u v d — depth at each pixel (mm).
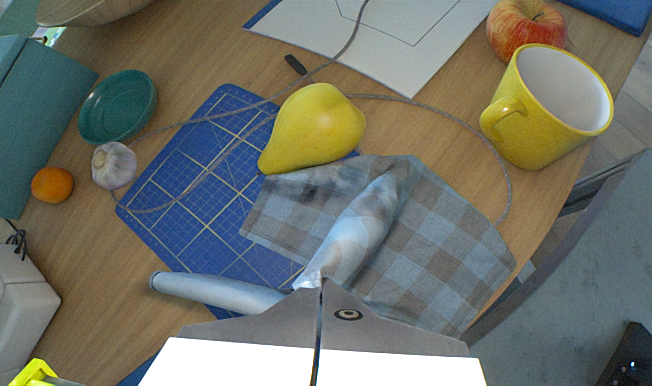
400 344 55
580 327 97
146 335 357
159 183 316
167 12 264
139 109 313
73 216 409
